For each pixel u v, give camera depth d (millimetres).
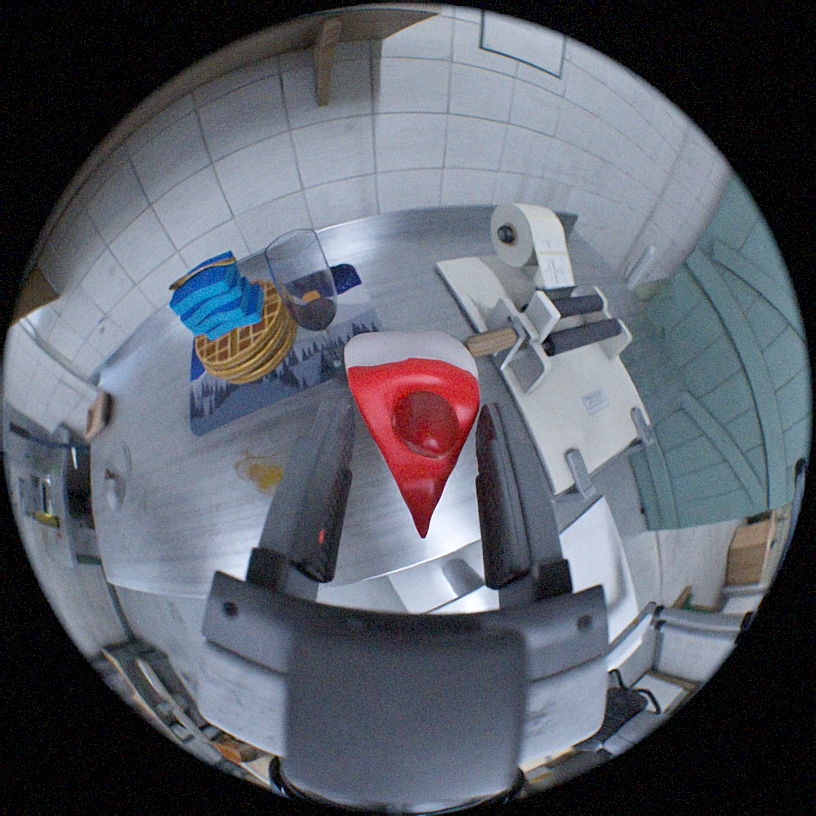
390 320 425
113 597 578
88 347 293
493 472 83
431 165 389
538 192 487
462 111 250
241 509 315
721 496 443
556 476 320
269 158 261
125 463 316
